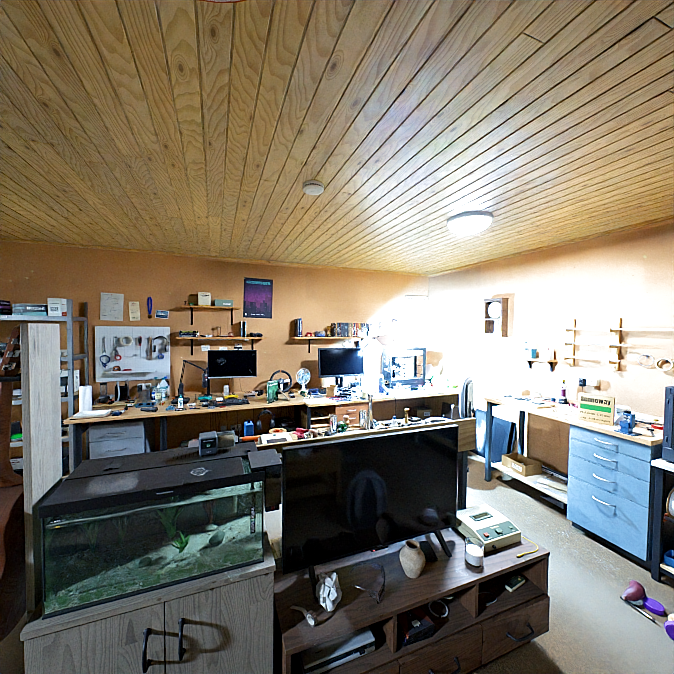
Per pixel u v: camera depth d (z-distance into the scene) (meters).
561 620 1.628
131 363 3.371
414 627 1.255
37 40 0.904
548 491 2.628
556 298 2.996
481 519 1.596
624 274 2.498
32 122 1.270
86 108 1.185
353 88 1.074
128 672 0.889
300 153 1.478
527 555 1.448
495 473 3.280
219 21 0.842
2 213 2.312
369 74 1.014
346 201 2.034
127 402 3.156
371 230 2.634
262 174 1.684
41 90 1.096
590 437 2.241
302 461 1.252
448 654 1.246
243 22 0.844
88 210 2.236
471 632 1.288
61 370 3.097
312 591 1.227
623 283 2.505
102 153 1.494
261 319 3.882
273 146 1.422
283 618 1.124
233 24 0.856
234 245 3.161
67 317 2.835
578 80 1.030
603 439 2.166
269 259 3.800
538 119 1.223
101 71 1.012
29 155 1.517
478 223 2.240
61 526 0.839
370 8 0.805
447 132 1.310
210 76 1.028
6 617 0.845
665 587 1.843
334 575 1.193
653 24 0.839
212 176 1.712
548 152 1.455
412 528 1.460
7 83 1.066
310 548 1.277
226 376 3.489
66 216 2.364
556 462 3.000
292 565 1.251
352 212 2.227
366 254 3.497
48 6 0.807
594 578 1.905
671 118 1.211
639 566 2.006
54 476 0.969
